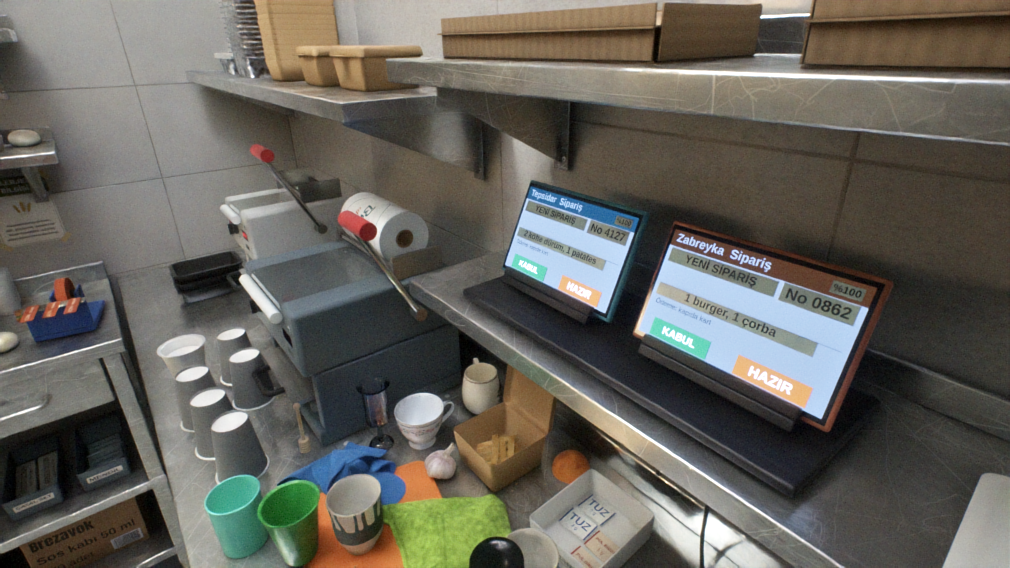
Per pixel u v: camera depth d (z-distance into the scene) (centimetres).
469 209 115.5
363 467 92.9
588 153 83.3
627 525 84.1
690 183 70.2
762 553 73.7
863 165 53.9
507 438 99.8
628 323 66.6
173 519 168.0
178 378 105.7
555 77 47.4
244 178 197.0
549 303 69.5
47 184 163.3
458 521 81.6
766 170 61.8
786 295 49.5
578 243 68.9
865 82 29.1
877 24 31.7
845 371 45.3
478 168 106.2
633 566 78.1
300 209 136.1
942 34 29.6
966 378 51.8
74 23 156.2
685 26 45.4
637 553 80.0
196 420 97.5
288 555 77.0
